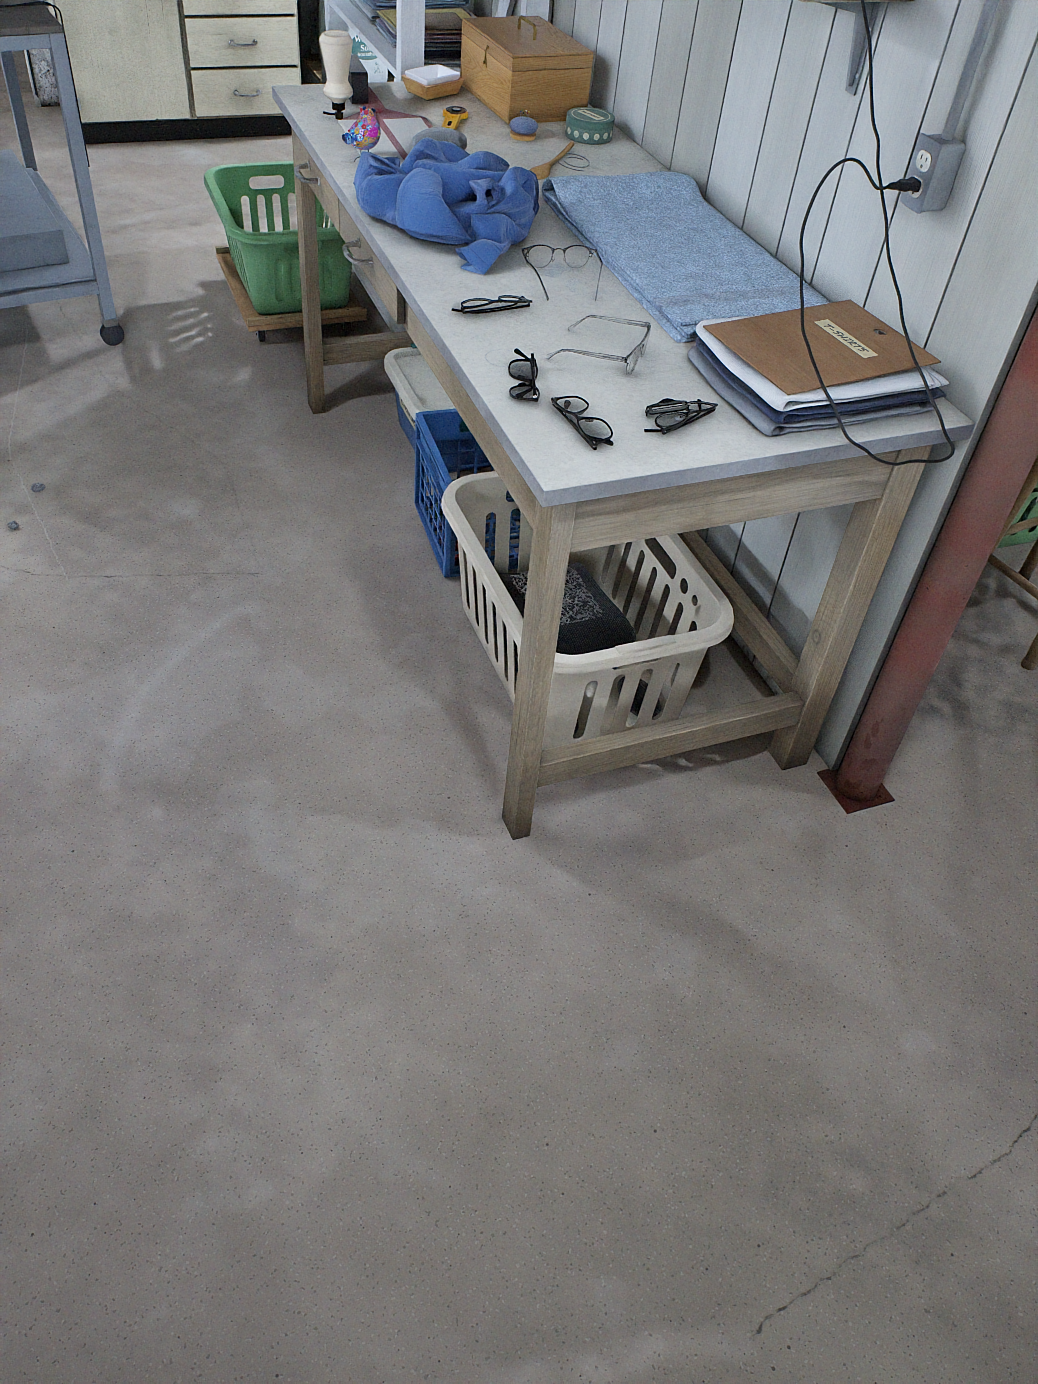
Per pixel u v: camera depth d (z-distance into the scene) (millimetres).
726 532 2597
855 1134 1818
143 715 2357
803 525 2300
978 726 2533
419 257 2073
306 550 2801
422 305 1934
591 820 2247
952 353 1810
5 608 2561
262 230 4149
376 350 3214
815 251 2084
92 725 2325
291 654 2526
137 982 1913
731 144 2266
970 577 1910
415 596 2706
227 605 2629
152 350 3453
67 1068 1794
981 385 1765
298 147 2668
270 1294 1581
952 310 1791
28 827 2127
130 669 2452
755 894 2148
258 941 1989
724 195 2326
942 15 1688
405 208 2086
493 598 2229
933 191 1729
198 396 3282
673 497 1715
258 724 2364
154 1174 1687
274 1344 1537
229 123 4763
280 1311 1567
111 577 2668
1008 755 2474
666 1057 1890
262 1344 1536
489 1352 1551
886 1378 1566
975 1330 1620
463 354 1821
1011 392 1692
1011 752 2481
